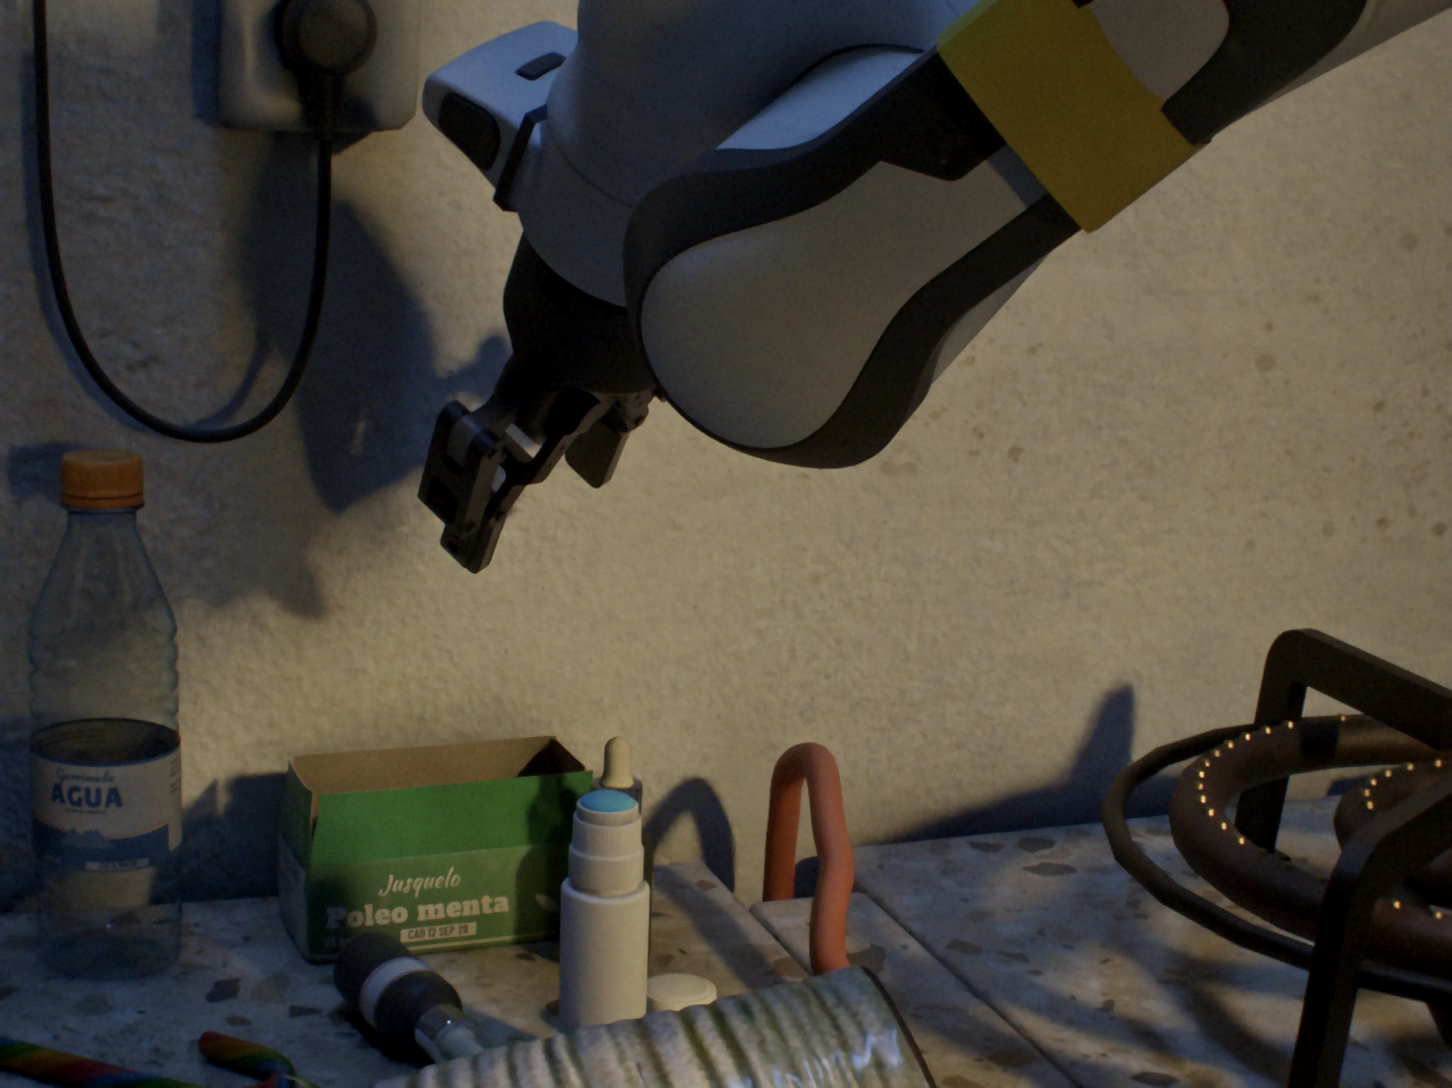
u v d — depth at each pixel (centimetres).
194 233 90.2
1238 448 110.7
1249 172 107.6
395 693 97.5
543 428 82.3
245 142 90.1
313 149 91.2
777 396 60.8
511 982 88.0
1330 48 51.1
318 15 83.7
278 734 96.0
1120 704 111.4
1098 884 101.6
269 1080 75.7
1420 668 118.1
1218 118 52.2
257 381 92.4
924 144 55.7
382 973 81.3
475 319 95.3
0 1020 81.1
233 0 84.8
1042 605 108.5
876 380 60.2
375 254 93.1
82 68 87.1
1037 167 53.7
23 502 89.9
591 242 73.5
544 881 91.8
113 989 84.7
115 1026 81.4
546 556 98.7
